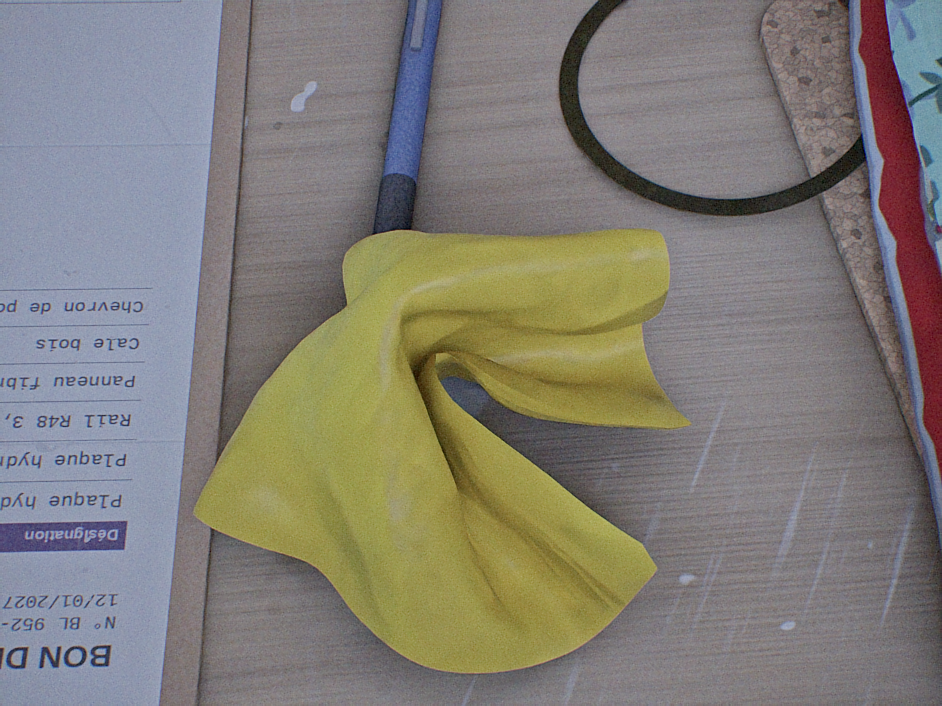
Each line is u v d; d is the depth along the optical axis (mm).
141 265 476
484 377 410
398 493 391
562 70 509
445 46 516
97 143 498
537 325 410
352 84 510
